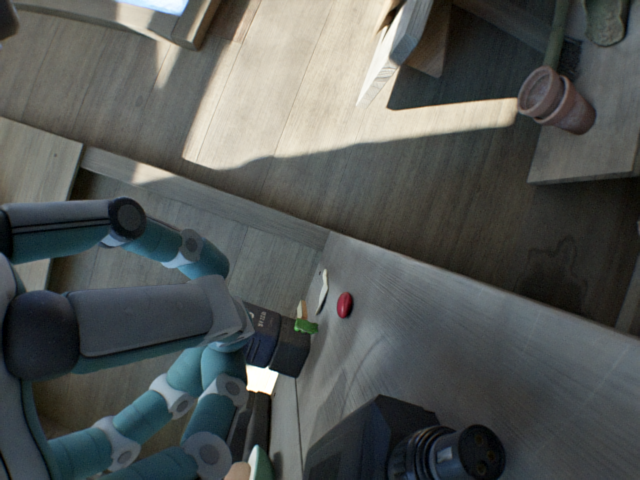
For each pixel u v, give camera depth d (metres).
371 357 0.221
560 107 0.475
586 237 0.717
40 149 0.564
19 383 0.059
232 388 0.137
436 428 0.098
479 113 0.674
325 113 0.653
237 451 0.440
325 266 0.523
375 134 0.663
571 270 0.720
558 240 0.711
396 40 0.383
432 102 0.665
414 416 0.123
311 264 0.676
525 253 0.707
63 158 0.569
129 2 0.590
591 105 0.505
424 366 0.154
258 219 0.617
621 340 0.067
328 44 0.642
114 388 0.669
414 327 0.178
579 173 0.504
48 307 0.060
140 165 0.593
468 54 0.662
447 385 0.131
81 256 0.642
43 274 0.584
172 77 0.626
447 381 0.132
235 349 0.148
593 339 0.075
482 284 0.134
